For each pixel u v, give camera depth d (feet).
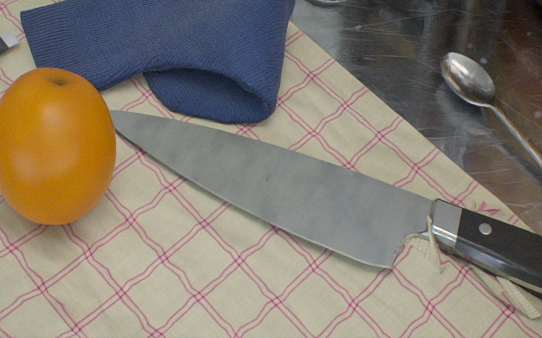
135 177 1.935
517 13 2.296
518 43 2.232
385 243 1.833
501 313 1.775
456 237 1.823
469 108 2.099
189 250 1.832
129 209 1.886
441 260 1.828
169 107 2.043
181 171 1.927
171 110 2.042
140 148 1.982
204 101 2.030
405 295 1.791
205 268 1.809
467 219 1.848
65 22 2.156
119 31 2.144
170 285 1.782
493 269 1.805
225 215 1.887
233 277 1.799
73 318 1.726
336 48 2.194
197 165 1.938
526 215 1.926
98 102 1.778
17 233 1.836
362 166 1.979
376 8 2.284
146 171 1.946
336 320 1.754
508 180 1.979
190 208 1.894
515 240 1.819
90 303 1.751
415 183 1.959
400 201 1.894
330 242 1.832
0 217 1.856
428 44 2.216
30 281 1.768
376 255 1.816
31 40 2.117
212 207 1.898
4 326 1.698
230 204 1.904
